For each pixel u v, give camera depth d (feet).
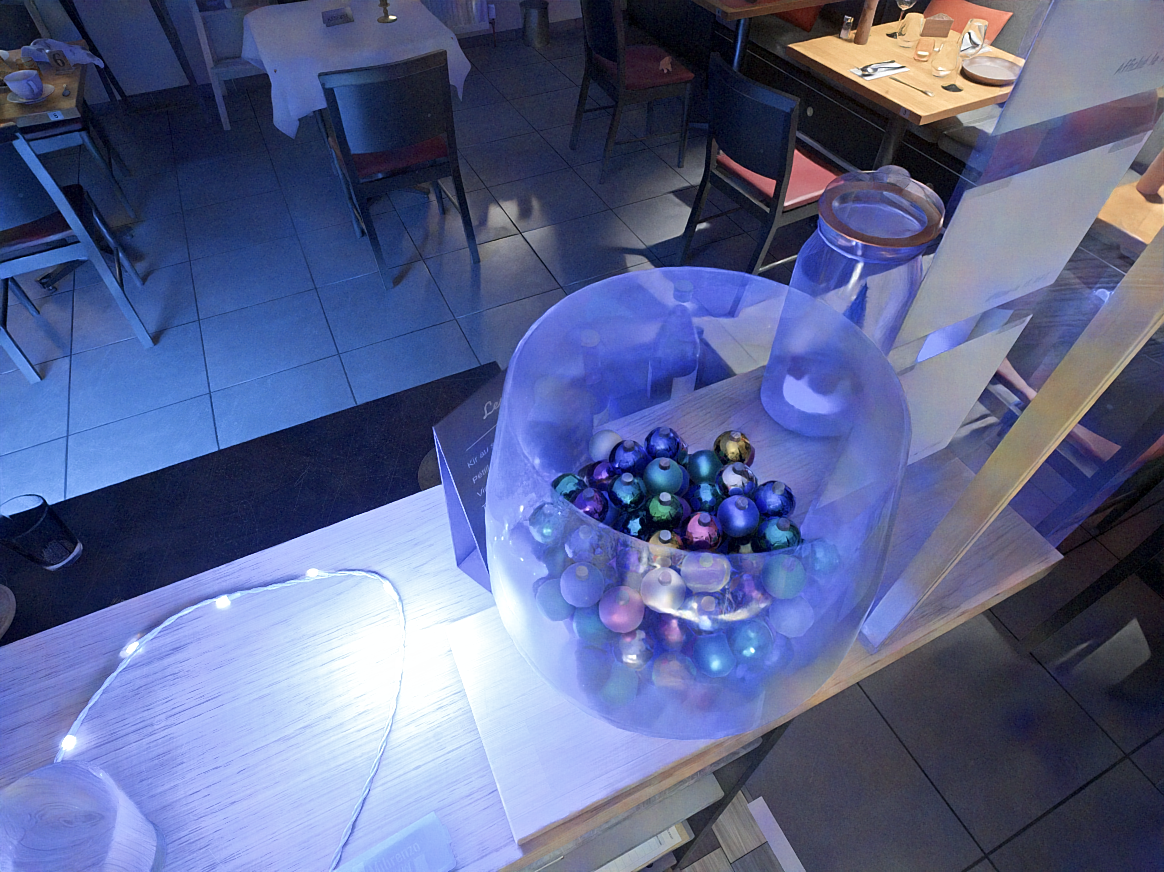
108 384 7.932
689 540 1.313
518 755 1.590
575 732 1.624
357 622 1.852
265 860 1.482
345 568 1.963
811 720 5.368
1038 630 5.515
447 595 1.904
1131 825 4.860
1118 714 5.377
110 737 1.655
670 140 11.886
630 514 1.411
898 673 5.612
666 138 11.937
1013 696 5.479
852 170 10.615
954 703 5.446
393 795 1.568
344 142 7.742
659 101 12.949
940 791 5.021
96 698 1.710
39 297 9.044
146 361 8.191
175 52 12.027
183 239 9.934
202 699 1.715
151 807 1.552
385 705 1.704
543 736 1.618
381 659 1.783
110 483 6.967
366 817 1.538
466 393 3.686
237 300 8.965
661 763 1.577
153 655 1.792
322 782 1.586
